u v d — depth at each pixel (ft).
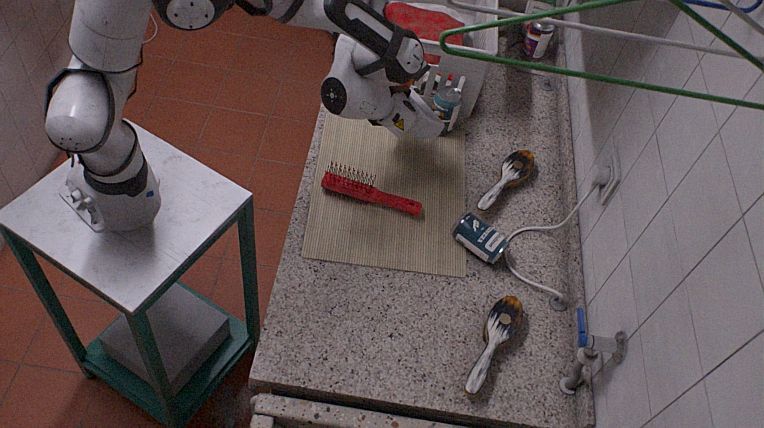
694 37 3.373
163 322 6.299
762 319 2.418
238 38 10.238
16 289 7.215
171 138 8.816
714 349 2.698
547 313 4.384
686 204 3.150
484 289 4.440
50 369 6.721
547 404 3.988
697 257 2.962
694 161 3.147
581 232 4.607
